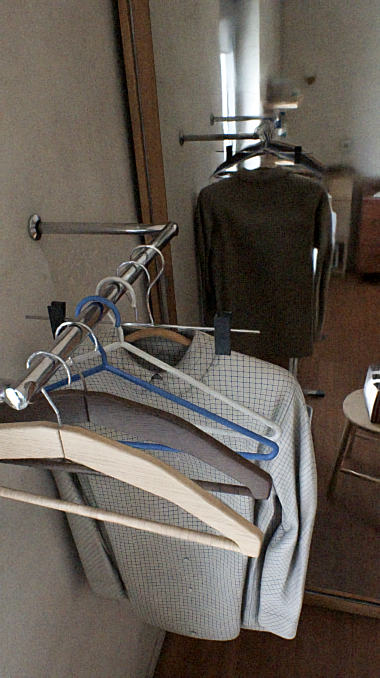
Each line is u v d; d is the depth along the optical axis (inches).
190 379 25.86
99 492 37.94
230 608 40.73
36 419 23.69
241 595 39.76
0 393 17.40
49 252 36.87
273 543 36.94
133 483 20.52
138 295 54.74
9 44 30.95
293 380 29.53
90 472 24.71
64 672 43.98
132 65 45.19
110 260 47.16
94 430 35.22
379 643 70.77
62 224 33.94
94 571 43.27
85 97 40.48
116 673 56.31
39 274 35.80
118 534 39.81
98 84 42.48
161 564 41.19
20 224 33.23
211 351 29.78
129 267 26.01
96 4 41.23
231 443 33.48
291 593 38.28
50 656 41.34
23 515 35.99
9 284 32.53
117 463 20.23
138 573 41.66
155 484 20.14
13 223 32.50
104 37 42.97
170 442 22.53
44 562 39.31
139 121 47.49
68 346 19.74
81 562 43.21
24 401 17.13
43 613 39.73
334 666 68.57
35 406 23.29
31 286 34.94
